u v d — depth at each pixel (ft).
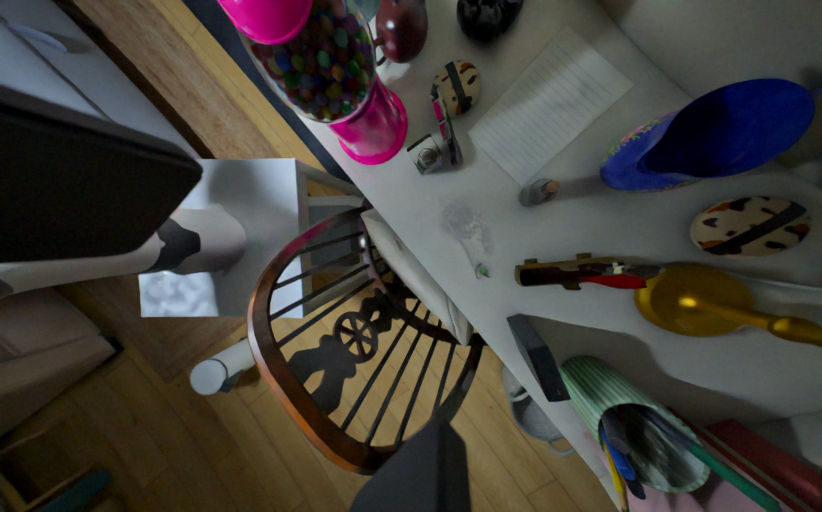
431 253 1.501
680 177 0.953
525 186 1.379
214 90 4.564
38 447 5.668
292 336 1.157
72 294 5.388
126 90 3.960
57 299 5.077
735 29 1.053
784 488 1.112
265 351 1.018
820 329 0.942
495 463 4.233
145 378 5.306
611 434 1.012
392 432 4.522
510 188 1.393
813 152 1.151
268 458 4.993
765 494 0.922
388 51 1.336
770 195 1.234
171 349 5.152
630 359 1.363
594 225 1.337
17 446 5.252
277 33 0.685
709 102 0.973
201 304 2.004
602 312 1.365
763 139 0.950
